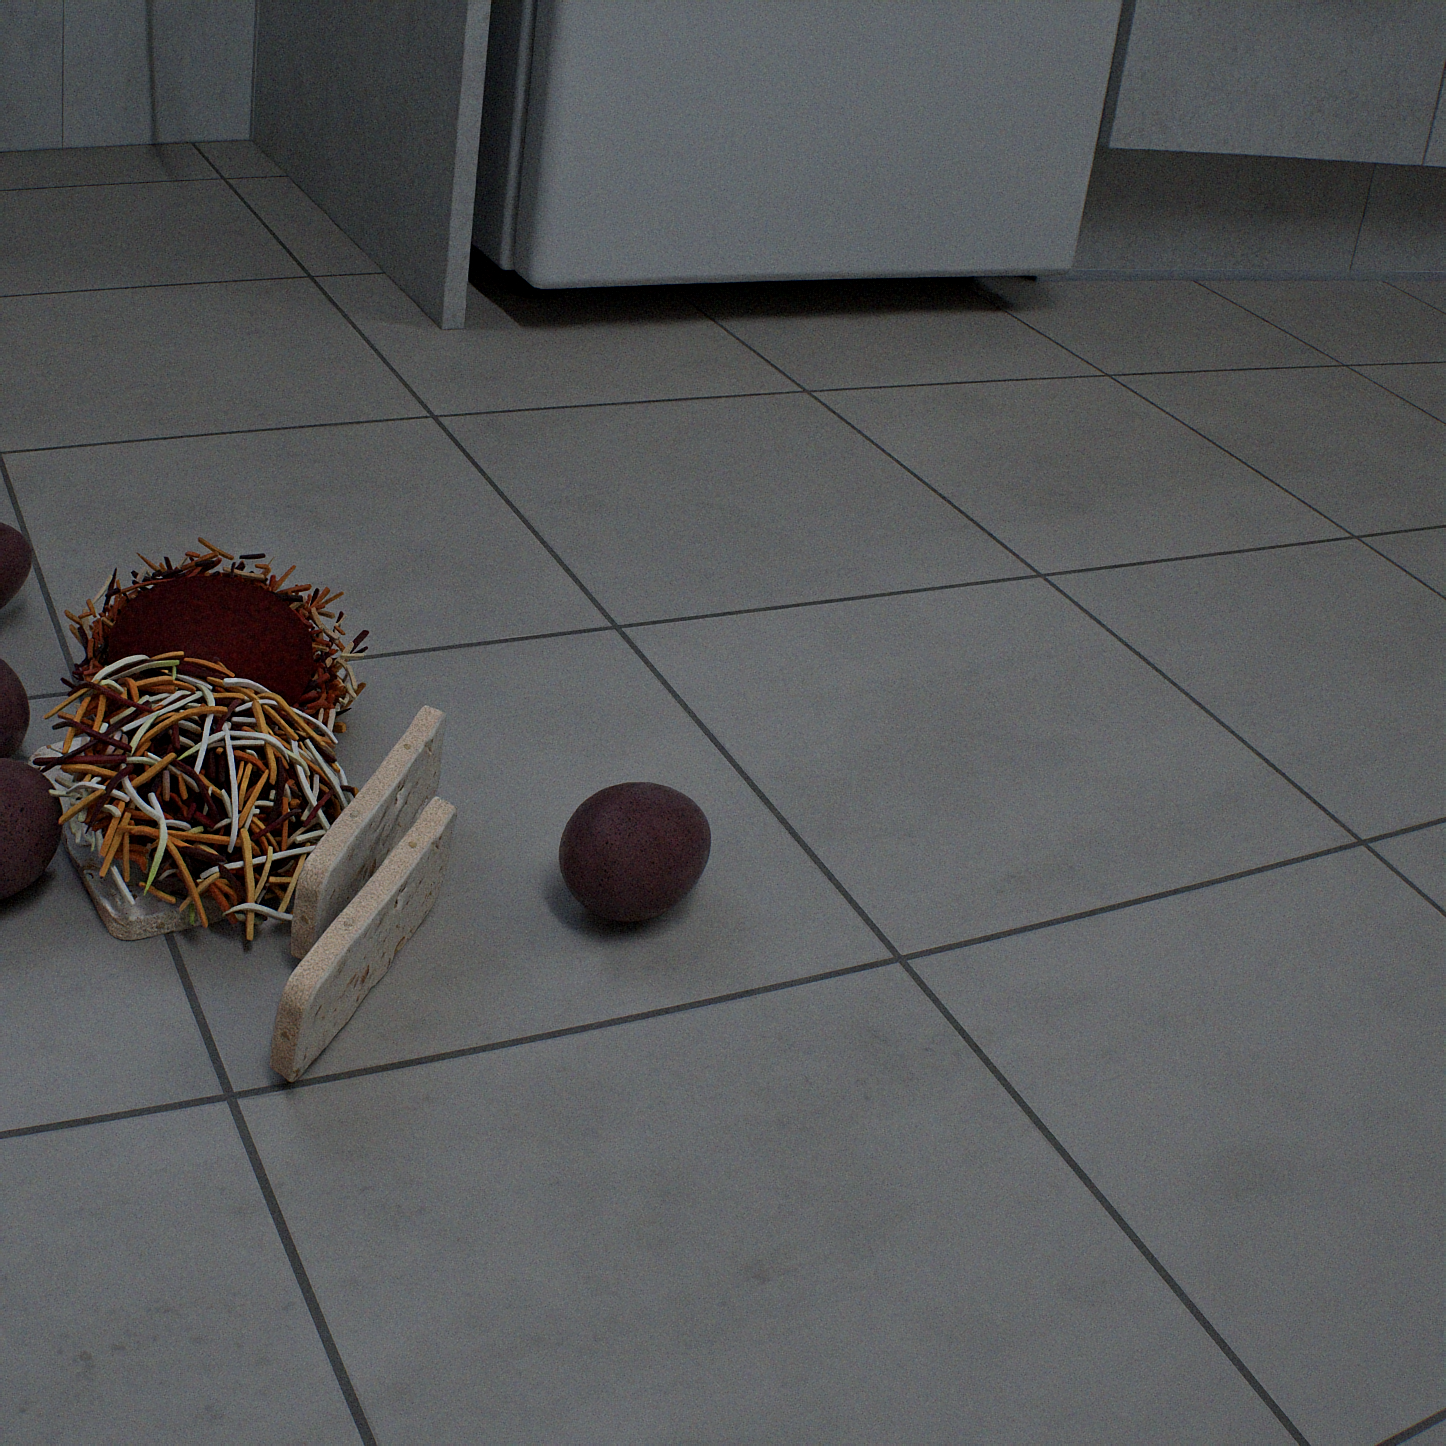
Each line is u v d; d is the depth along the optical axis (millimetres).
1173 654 1051
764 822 870
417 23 1390
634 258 1404
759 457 1250
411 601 1033
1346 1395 575
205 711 780
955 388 1405
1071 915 820
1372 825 902
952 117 1442
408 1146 668
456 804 864
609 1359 586
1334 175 1756
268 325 1398
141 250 1538
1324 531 1233
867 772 914
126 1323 583
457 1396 568
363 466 1185
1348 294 1787
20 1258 602
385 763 792
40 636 967
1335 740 977
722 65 1347
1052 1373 586
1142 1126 698
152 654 877
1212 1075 726
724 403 1332
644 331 1452
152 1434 544
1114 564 1152
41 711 904
